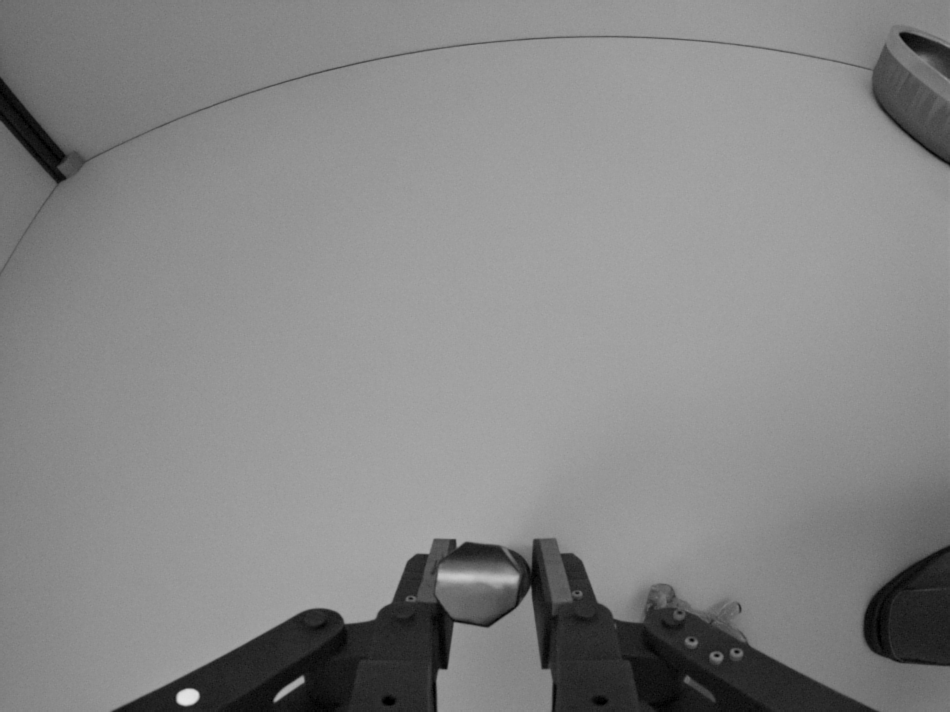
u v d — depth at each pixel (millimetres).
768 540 147
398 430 193
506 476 177
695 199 236
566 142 273
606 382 191
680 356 191
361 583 162
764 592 137
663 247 221
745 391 178
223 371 222
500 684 137
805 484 154
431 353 209
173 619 158
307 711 69
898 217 212
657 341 196
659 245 222
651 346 196
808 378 176
